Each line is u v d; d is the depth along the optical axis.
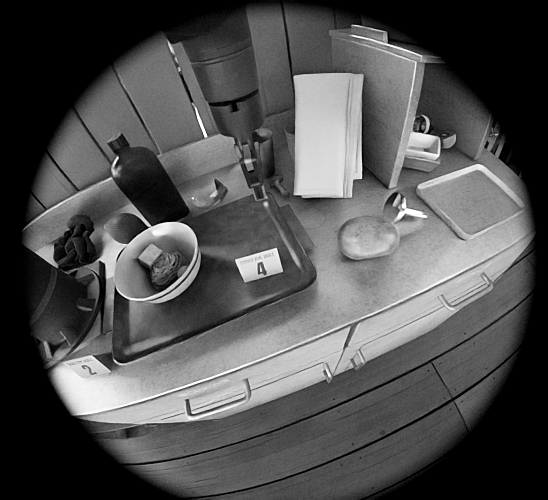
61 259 0.479
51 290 0.331
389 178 0.447
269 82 0.532
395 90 0.332
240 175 0.575
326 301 0.352
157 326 0.369
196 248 0.360
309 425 0.940
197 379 0.316
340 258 0.391
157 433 0.996
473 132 0.447
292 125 0.507
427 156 0.445
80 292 0.393
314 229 0.437
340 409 0.956
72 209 0.536
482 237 0.366
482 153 0.492
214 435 0.968
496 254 0.348
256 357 0.322
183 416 0.548
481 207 0.398
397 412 0.907
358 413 0.934
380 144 0.430
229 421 0.995
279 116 0.549
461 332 1.037
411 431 0.853
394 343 0.777
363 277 0.365
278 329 0.340
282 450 0.899
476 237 0.369
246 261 0.366
